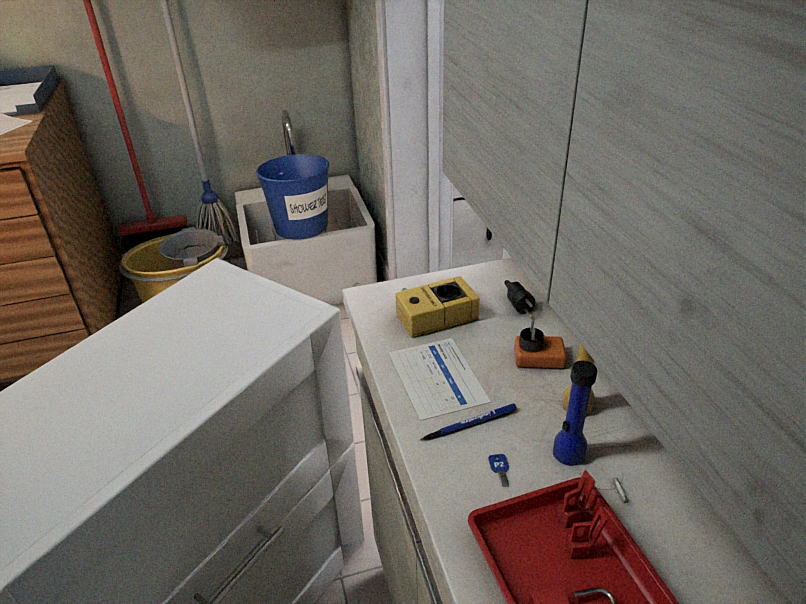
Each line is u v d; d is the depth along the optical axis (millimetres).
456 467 792
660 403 539
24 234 1839
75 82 2287
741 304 425
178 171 2566
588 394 730
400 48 1866
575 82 578
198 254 2502
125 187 2547
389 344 991
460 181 937
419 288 1032
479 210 881
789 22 350
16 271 1895
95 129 2394
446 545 706
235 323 1194
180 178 2584
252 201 2580
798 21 344
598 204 576
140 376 1085
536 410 864
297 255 2342
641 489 754
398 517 1062
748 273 414
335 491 1438
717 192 427
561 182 637
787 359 395
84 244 2155
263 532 1211
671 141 463
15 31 2152
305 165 2388
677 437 524
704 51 415
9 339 2015
